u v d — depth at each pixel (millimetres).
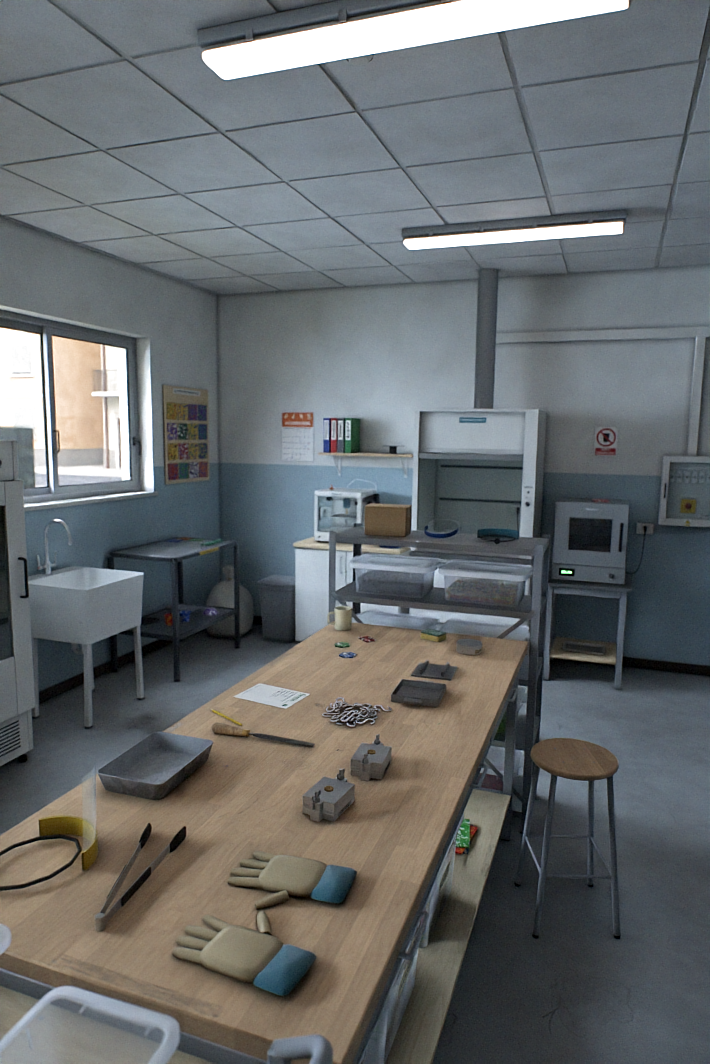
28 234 4277
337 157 3136
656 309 5108
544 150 3037
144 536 5527
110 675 5143
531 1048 2045
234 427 6406
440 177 3359
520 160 3138
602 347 5265
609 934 2523
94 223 4176
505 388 5545
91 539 4964
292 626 6005
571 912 2638
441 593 3381
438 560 3455
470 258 4884
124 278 5123
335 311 5939
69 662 4832
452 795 1715
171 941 1208
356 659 2747
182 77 2444
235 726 2102
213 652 5719
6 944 1014
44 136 2946
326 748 1963
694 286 5006
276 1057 910
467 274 5367
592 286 5234
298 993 1099
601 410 5325
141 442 5583
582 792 3537
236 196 3670
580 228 3869
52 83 2497
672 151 3011
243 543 6529
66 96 2592
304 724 2124
